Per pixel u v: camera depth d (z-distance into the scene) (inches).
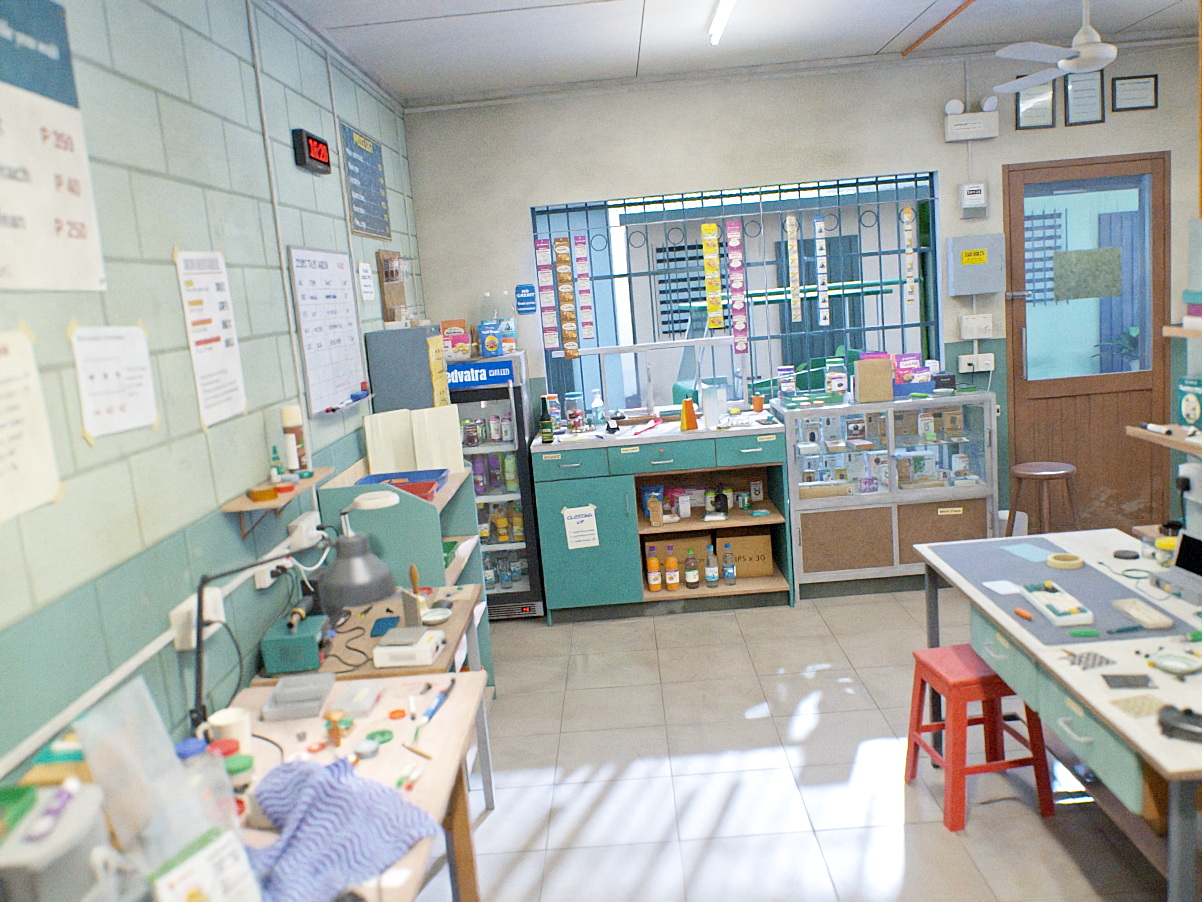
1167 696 78.92
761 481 211.54
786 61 200.61
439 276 210.48
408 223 200.00
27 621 65.71
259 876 62.37
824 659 169.32
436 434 152.15
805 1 156.31
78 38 78.16
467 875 98.29
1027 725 115.42
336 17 142.56
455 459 153.80
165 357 89.05
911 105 203.13
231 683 97.37
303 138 130.53
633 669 172.44
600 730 149.91
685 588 200.66
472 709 88.57
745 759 136.91
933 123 203.62
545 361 216.08
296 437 112.95
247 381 108.13
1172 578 101.87
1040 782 116.02
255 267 113.55
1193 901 70.25
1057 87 202.01
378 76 181.00
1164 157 203.83
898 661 165.64
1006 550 120.72
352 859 64.93
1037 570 112.42
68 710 68.87
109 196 81.19
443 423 152.40
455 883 104.23
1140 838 98.58
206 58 103.89
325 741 84.58
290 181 128.58
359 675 99.44
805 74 202.22
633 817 124.58
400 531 128.72
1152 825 99.67
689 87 203.38
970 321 208.31
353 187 159.21
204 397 96.28
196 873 57.68
